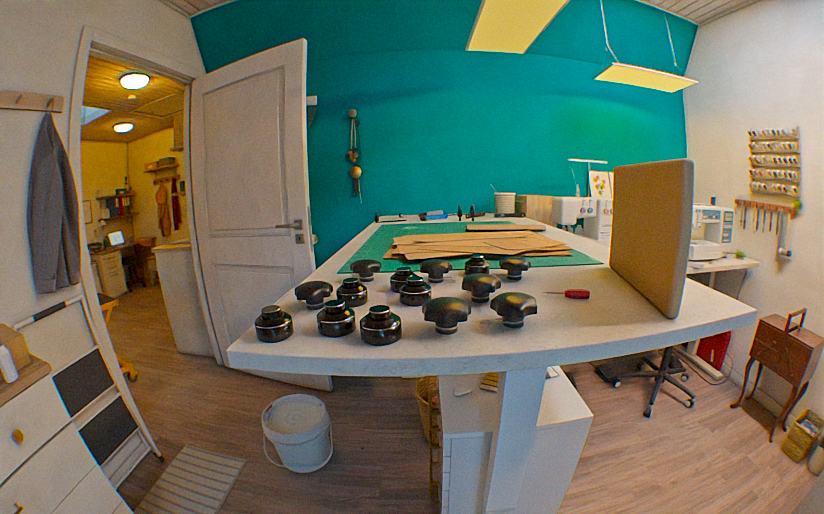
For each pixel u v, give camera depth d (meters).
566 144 1.840
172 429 1.287
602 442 1.221
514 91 1.776
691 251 1.278
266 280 1.730
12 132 0.428
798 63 0.596
